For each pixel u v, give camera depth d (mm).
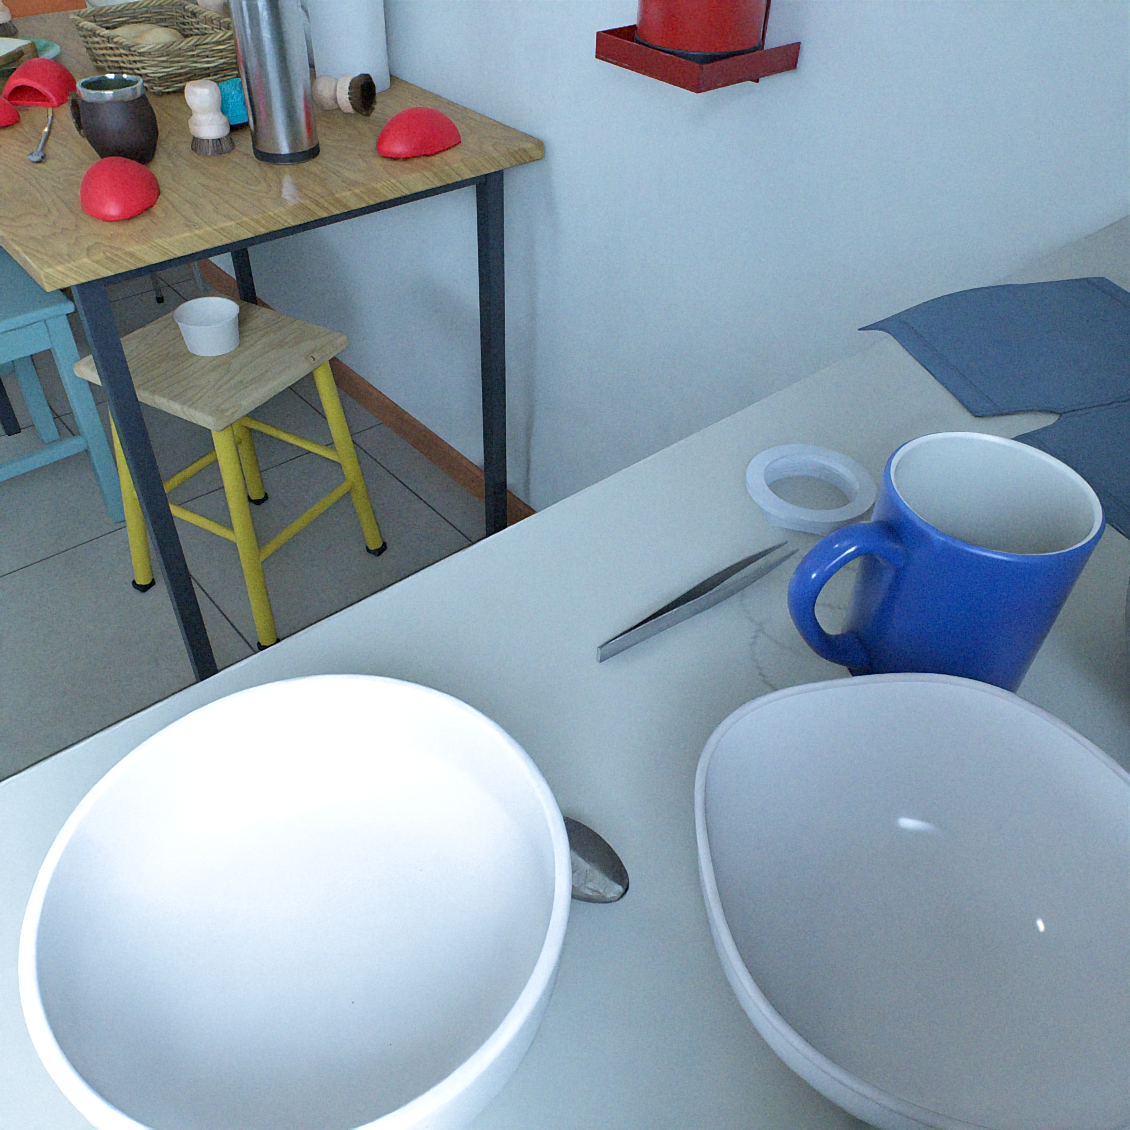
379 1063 294
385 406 2125
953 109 935
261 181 1225
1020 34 863
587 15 1238
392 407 2104
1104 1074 272
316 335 1544
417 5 1489
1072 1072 280
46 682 1583
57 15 1788
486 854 344
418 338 1913
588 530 498
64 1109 290
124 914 319
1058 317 683
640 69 1006
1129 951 298
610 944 333
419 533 1889
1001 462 403
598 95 1280
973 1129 229
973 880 337
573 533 496
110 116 1194
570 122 1341
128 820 321
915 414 588
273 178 1233
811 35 1015
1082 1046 287
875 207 1041
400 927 326
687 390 1384
